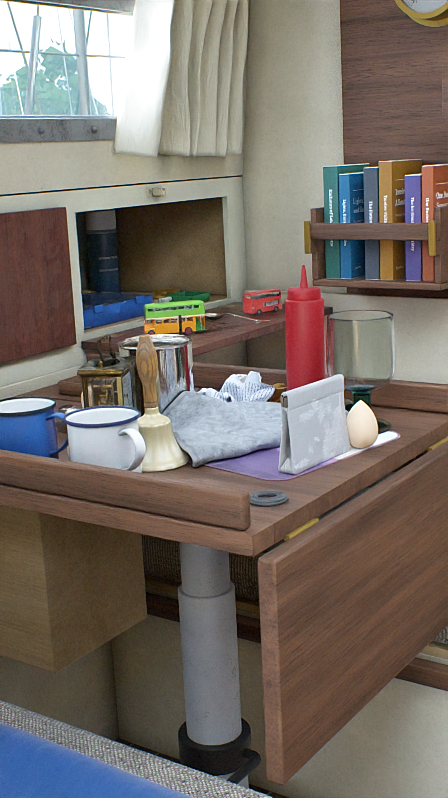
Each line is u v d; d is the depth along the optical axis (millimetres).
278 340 2211
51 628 1479
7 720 1234
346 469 1227
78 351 1830
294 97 2091
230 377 1549
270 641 1045
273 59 2099
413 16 1840
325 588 1113
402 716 1633
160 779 1102
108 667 1972
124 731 2002
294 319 1458
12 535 1478
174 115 1889
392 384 1490
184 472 1246
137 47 1812
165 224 2323
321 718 1134
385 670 1263
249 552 1035
